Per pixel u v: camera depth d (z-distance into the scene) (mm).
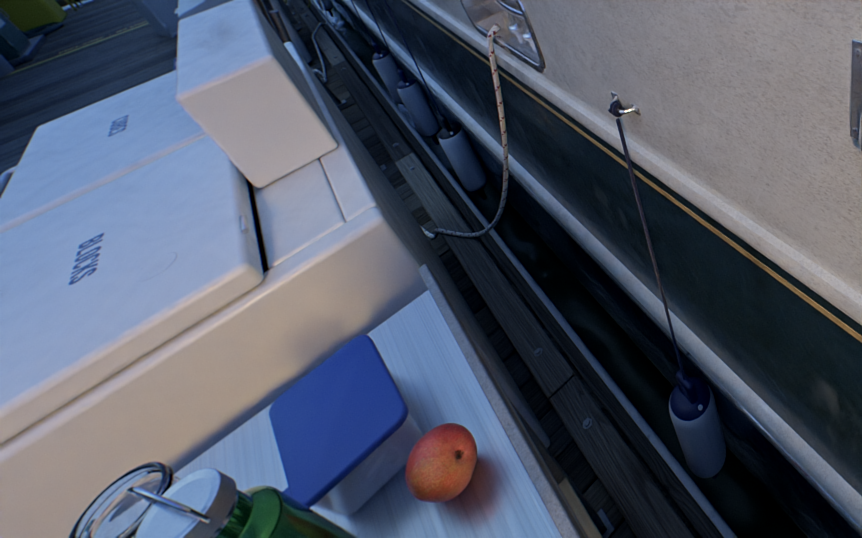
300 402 594
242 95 923
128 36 5727
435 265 1422
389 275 909
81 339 698
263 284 789
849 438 883
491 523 532
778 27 507
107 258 829
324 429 563
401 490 573
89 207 962
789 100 550
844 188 554
